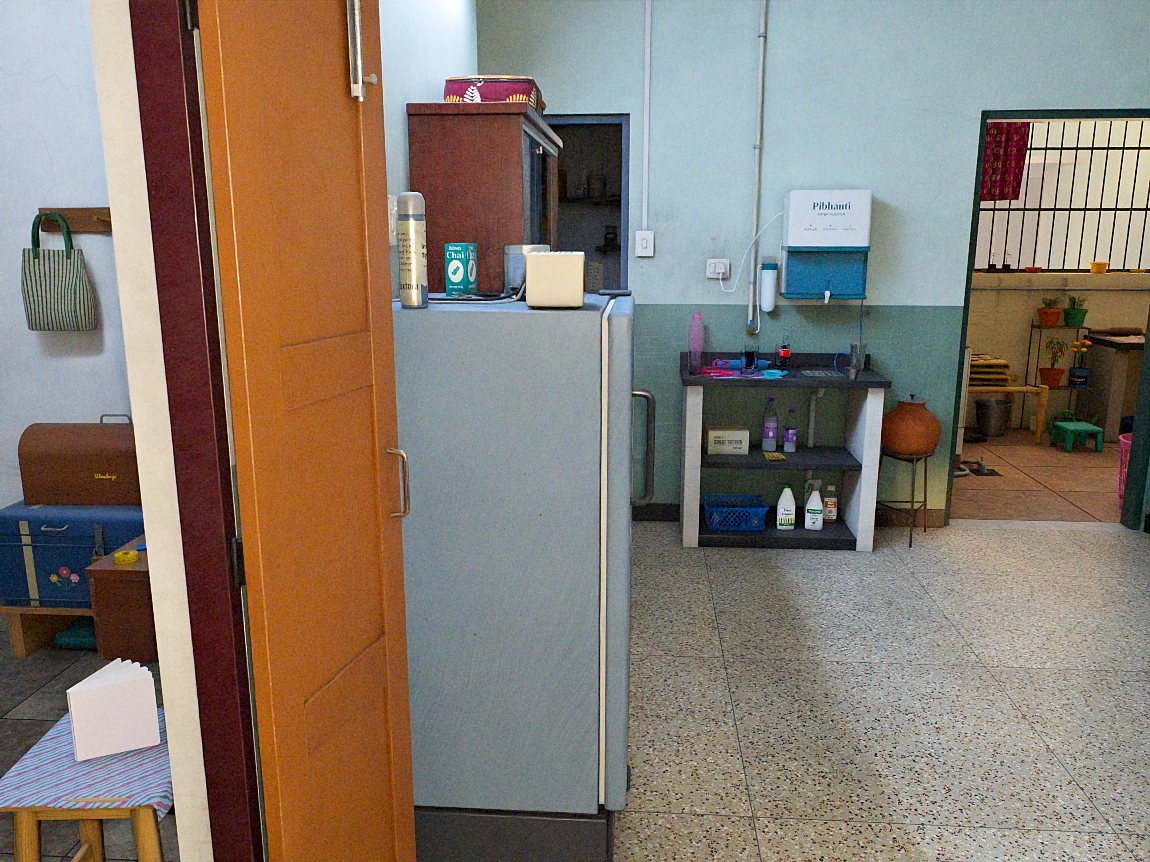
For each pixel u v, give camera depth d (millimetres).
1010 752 2688
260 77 1319
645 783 2537
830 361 4578
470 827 2141
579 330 1868
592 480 1935
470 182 2385
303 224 1446
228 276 1289
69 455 3210
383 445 1729
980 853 2251
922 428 4340
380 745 1812
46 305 3434
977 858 2233
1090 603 3769
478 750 2095
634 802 2452
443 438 1939
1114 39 4188
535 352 1884
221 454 1369
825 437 4687
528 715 2066
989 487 5487
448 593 2016
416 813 2143
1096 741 2747
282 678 1451
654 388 4698
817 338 4581
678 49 4336
